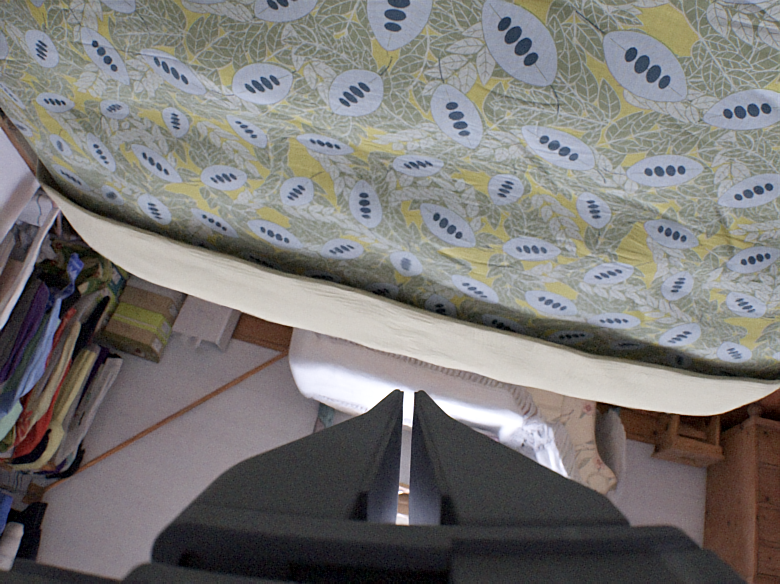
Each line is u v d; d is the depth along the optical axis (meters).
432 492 0.074
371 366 2.237
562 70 0.440
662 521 2.627
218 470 2.686
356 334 1.045
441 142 0.569
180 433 2.770
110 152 0.735
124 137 0.704
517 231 0.665
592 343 0.891
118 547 2.441
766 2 0.335
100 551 2.421
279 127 0.621
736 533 2.268
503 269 0.734
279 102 0.564
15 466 2.266
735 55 0.380
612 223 0.615
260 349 3.041
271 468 0.069
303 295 0.926
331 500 0.060
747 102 0.415
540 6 0.401
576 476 2.035
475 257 0.723
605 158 0.520
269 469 0.068
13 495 2.514
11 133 1.838
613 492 1.990
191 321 2.920
